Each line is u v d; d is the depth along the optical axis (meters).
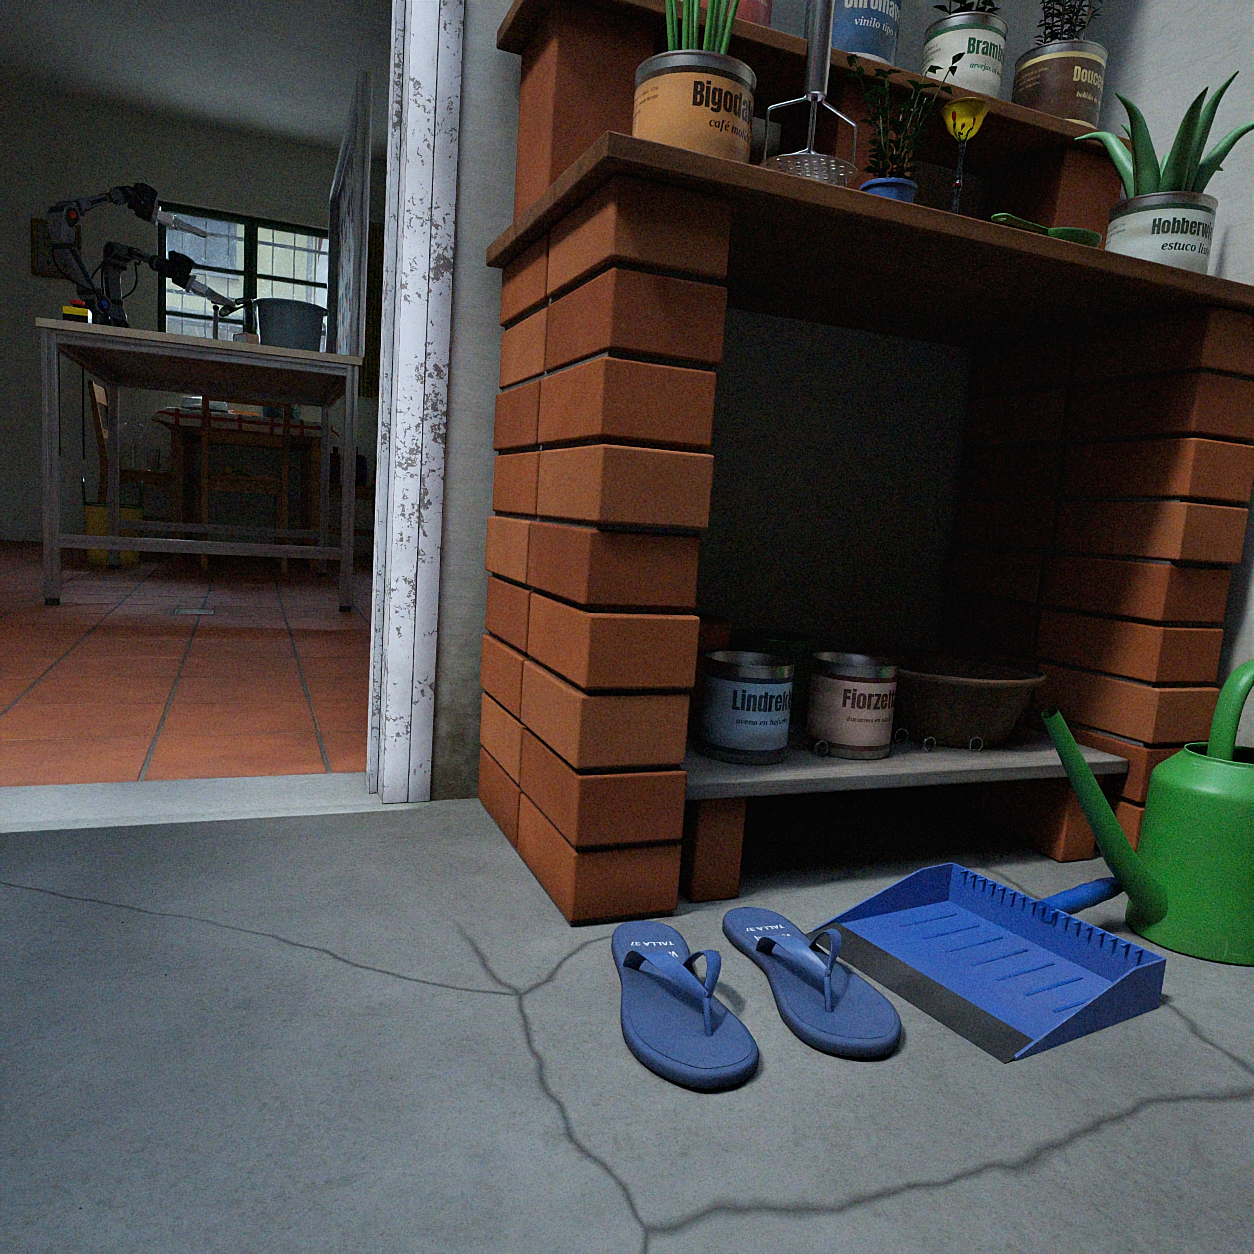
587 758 0.895
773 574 1.433
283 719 1.667
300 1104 0.630
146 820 1.130
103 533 4.225
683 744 0.933
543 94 1.067
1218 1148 0.653
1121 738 1.234
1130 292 1.096
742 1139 0.627
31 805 1.153
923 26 1.389
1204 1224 0.578
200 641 2.412
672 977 0.750
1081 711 1.290
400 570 1.212
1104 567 1.253
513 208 1.202
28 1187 0.541
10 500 5.246
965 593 1.506
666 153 0.813
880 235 0.950
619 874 0.931
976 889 1.018
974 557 1.477
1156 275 1.051
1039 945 0.951
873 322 1.353
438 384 1.195
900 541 1.515
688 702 0.928
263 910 0.913
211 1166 0.567
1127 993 0.814
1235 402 1.161
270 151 5.478
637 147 0.803
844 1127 0.647
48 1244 0.502
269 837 1.104
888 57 1.201
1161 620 1.176
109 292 3.620
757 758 1.050
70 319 2.841
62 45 4.458
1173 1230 0.571
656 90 0.884
